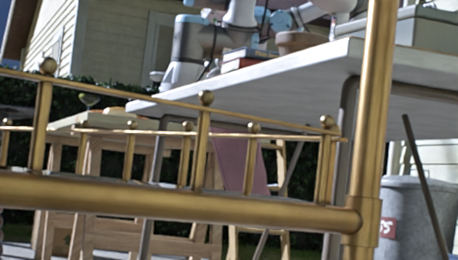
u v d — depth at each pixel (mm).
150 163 5031
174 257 6322
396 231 4614
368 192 707
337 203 1367
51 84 526
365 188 707
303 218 658
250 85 1667
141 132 961
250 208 623
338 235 1365
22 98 7846
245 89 1739
